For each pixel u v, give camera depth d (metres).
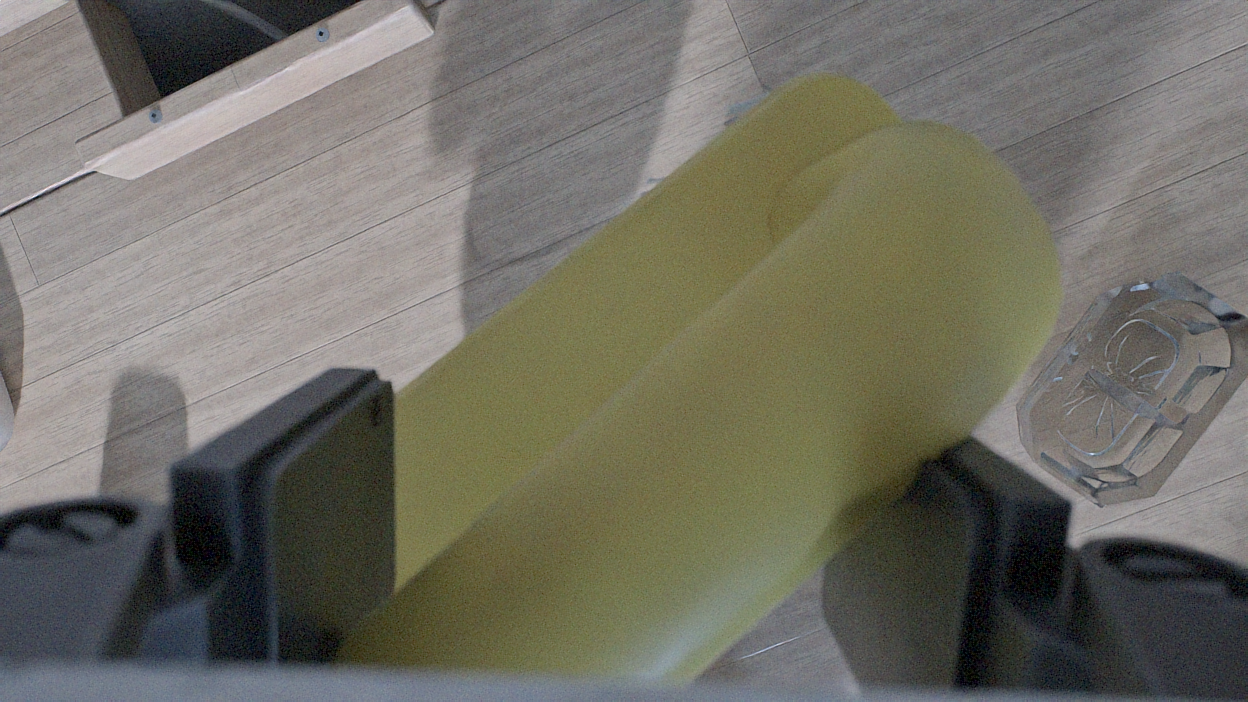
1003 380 0.074
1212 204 0.325
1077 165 0.330
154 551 0.054
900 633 0.078
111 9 0.397
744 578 0.073
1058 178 0.331
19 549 0.053
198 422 0.373
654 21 0.345
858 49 0.337
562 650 0.073
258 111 0.355
